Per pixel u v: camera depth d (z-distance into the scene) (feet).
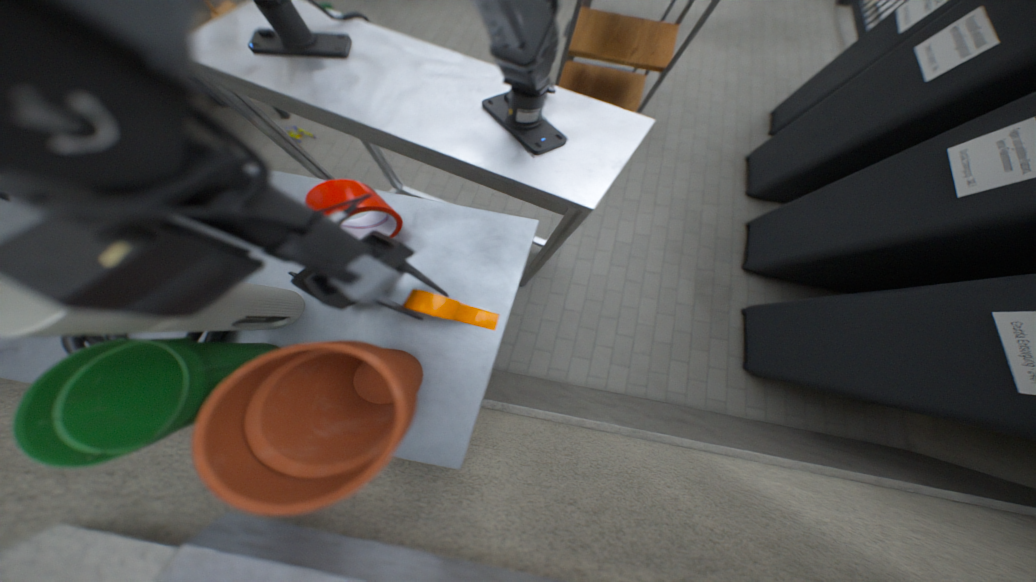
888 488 1.956
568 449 1.556
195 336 0.921
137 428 0.693
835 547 1.098
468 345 1.040
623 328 3.723
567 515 0.976
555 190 1.228
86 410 0.661
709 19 6.108
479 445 1.391
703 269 4.073
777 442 2.446
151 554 0.550
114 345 0.660
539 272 3.931
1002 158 2.032
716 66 5.596
